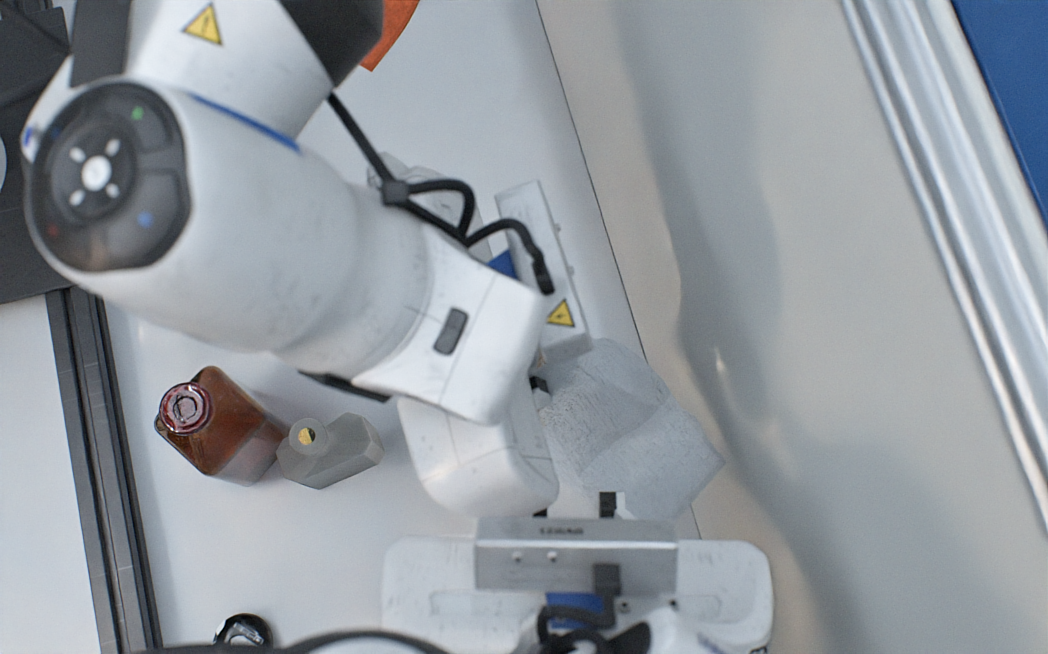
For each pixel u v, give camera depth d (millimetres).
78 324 899
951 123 310
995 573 372
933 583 429
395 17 1022
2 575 883
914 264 372
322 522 898
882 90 324
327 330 393
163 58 387
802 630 649
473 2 1030
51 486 903
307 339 391
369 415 922
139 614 838
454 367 419
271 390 927
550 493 497
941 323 364
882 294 406
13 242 912
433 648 313
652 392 651
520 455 483
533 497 490
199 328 356
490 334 417
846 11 333
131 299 335
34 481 904
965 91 311
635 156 772
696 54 562
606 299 953
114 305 946
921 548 432
